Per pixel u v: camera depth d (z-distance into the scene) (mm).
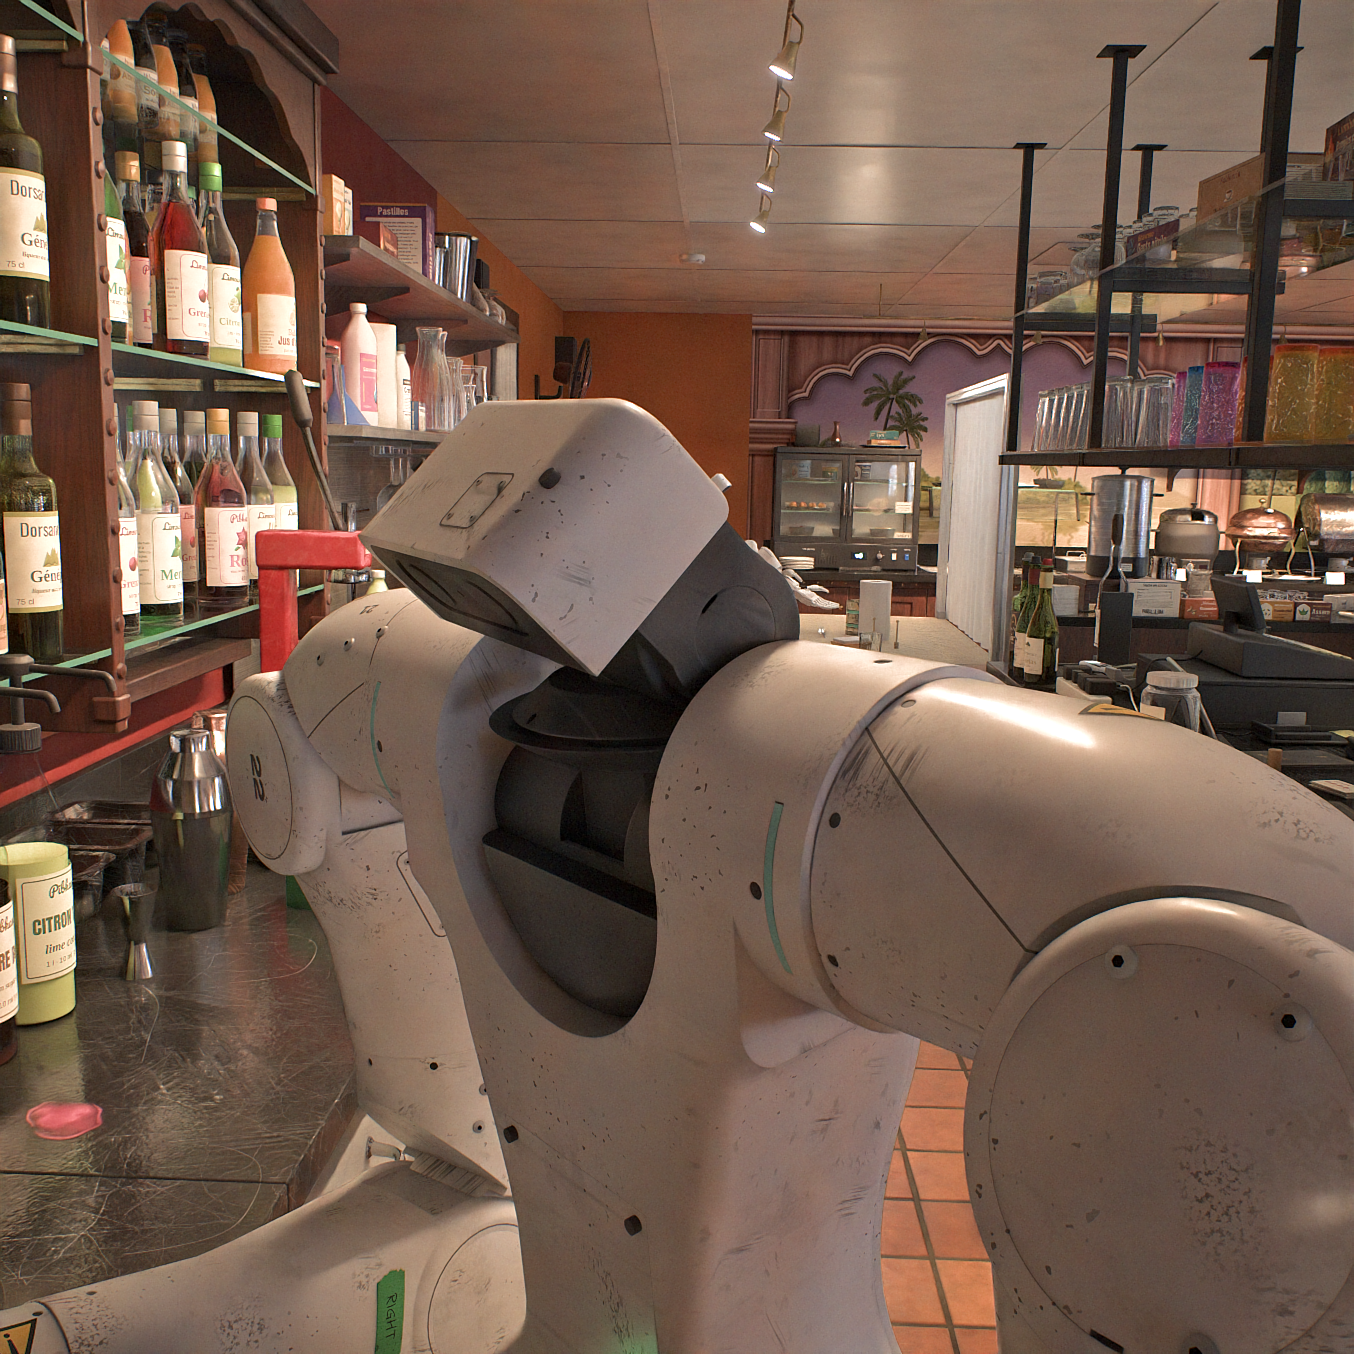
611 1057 427
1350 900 262
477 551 365
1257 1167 235
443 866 494
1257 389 2018
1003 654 4804
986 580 5176
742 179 4121
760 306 7434
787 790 344
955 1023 314
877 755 334
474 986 494
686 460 379
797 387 7872
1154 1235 245
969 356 7811
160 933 1544
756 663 388
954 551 6023
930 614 7250
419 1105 637
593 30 2723
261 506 2210
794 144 3657
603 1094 436
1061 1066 267
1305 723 2909
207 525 2073
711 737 372
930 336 7801
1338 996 234
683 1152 406
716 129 3510
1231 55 2799
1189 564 7331
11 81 1437
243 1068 1209
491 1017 488
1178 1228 242
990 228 4873
